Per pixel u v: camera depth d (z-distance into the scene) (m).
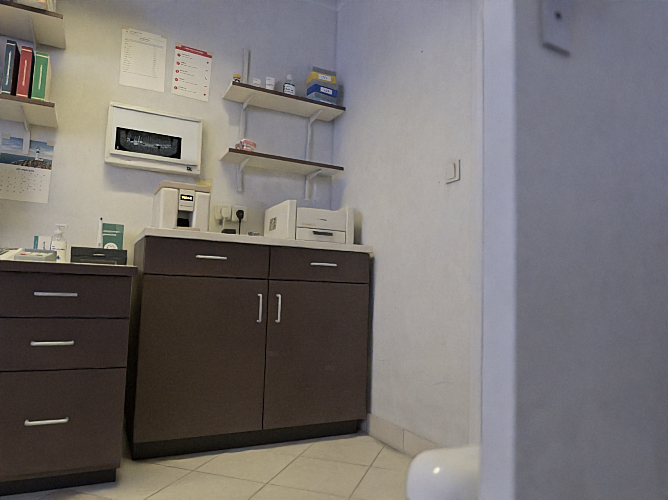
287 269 2.078
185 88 2.430
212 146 2.480
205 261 1.914
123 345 1.581
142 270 1.826
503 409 0.427
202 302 1.899
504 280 0.436
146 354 1.789
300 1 2.775
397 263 2.142
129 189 2.278
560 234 0.464
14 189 2.055
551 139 0.466
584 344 0.473
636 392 0.515
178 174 2.390
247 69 2.581
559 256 0.461
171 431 1.814
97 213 2.207
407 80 2.169
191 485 1.594
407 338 2.038
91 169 2.206
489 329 0.448
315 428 2.159
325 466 1.813
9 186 2.047
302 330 2.094
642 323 0.529
